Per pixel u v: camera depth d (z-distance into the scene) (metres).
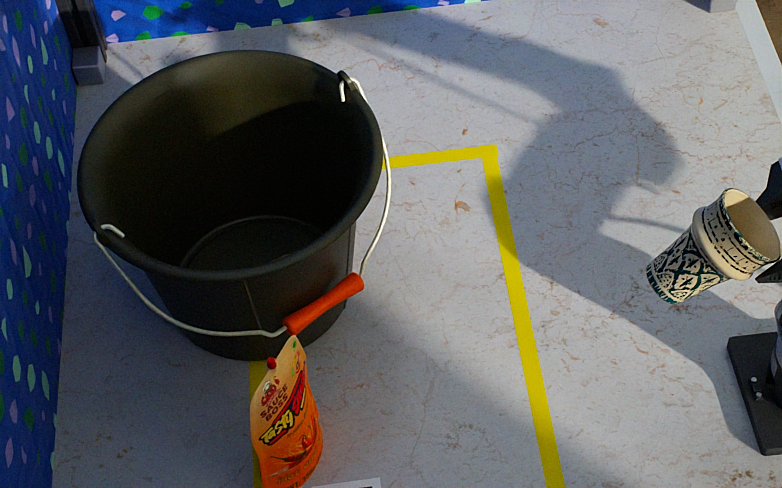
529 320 1.487
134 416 1.443
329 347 1.482
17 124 1.430
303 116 1.467
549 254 1.543
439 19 1.803
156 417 1.440
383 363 1.464
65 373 1.483
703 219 1.167
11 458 1.262
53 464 1.412
